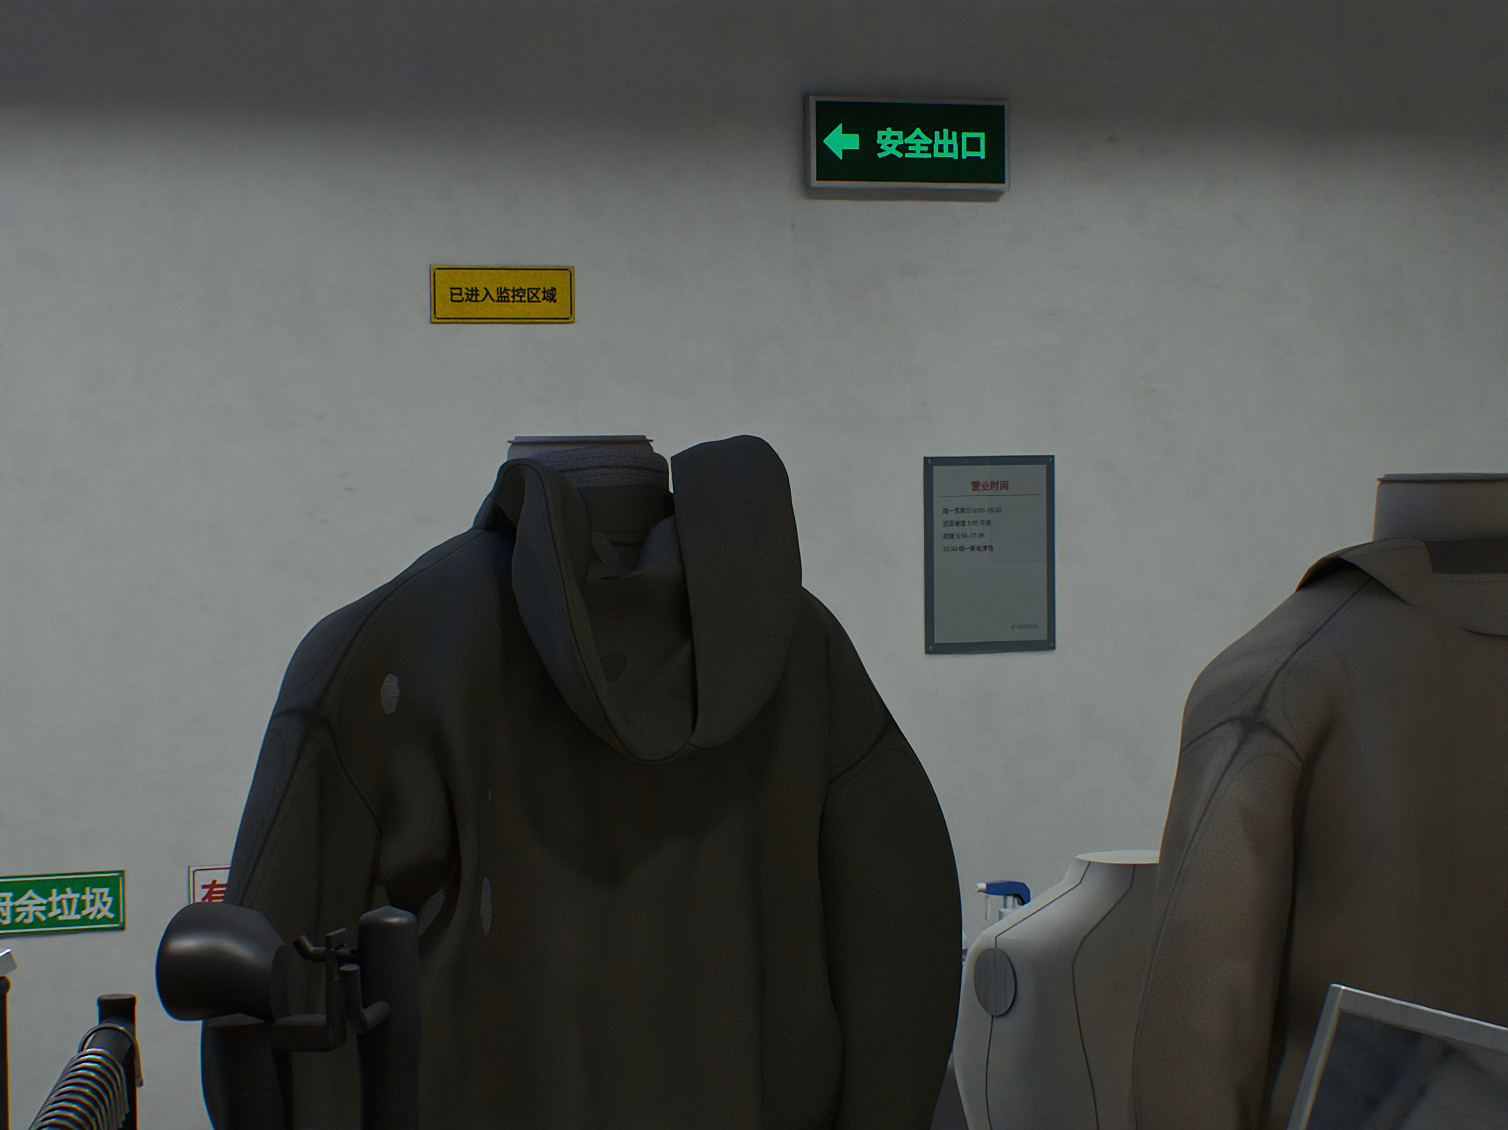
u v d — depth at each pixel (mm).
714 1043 2790
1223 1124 2823
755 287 6338
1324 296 6734
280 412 6047
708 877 2792
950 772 6496
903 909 2891
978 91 6476
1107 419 6584
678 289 6288
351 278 6083
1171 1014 2800
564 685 2665
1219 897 2800
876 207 6413
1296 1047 2905
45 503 5915
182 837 6010
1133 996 3509
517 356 6189
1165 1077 2805
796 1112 2855
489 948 2743
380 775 2733
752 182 6330
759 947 2819
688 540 2764
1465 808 2863
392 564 6123
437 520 6148
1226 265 6660
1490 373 6864
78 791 5948
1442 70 6808
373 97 6087
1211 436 6660
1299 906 2877
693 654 2756
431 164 6126
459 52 6137
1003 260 6503
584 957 2730
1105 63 6562
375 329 6100
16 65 5878
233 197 6009
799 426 6374
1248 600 6697
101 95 5927
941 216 6458
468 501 6166
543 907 2726
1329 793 2847
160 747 5993
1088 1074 3493
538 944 2725
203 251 5994
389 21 6093
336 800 2718
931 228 6451
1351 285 6753
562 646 2633
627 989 2753
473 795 2704
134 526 5967
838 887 2878
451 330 6147
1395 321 6788
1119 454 6595
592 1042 2732
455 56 6135
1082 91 6548
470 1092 2743
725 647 2753
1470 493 2912
